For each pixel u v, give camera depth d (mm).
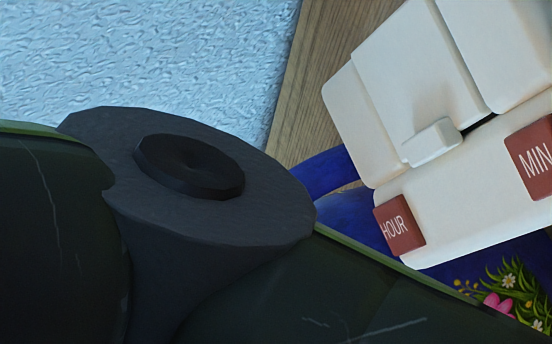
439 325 59
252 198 63
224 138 68
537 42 251
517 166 272
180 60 606
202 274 59
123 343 60
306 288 59
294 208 64
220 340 59
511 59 261
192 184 61
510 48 259
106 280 57
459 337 59
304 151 642
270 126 731
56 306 56
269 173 66
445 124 296
